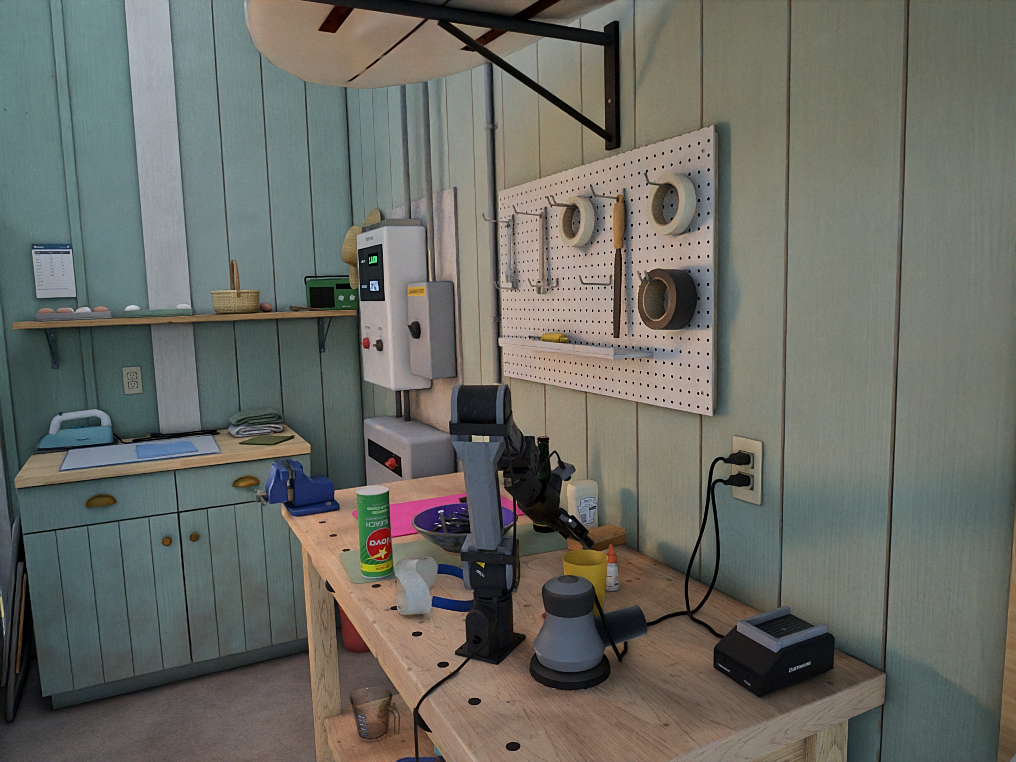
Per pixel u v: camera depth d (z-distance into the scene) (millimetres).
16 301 2903
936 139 951
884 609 1078
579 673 1072
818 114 1110
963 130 918
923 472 1005
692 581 1439
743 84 1240
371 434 2792
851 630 1132
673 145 1377
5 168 2843
